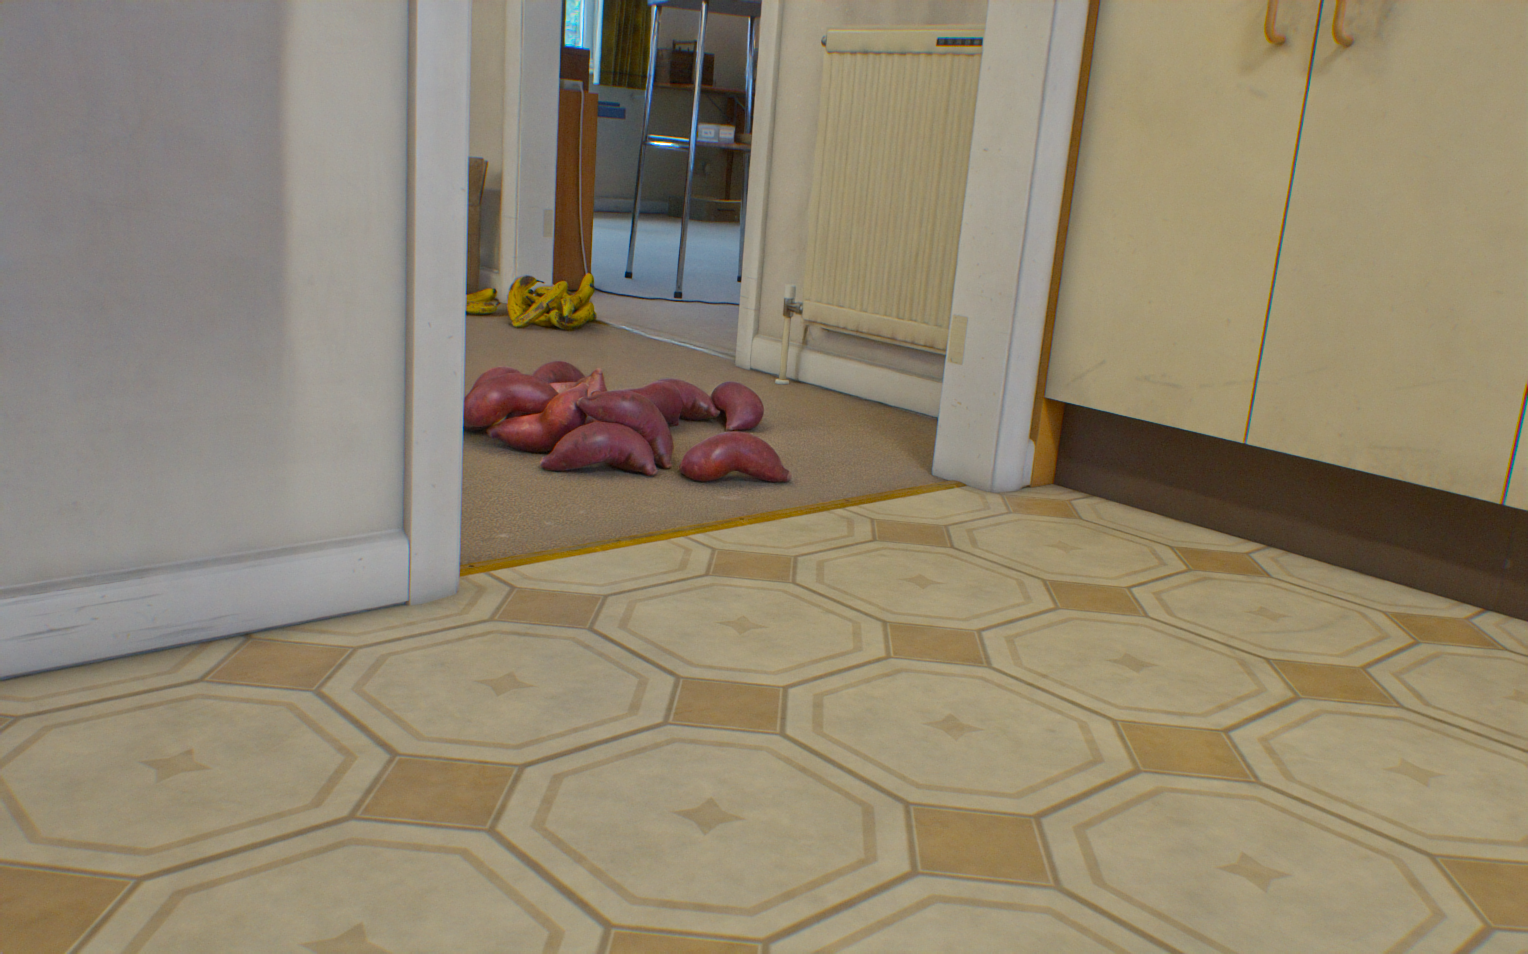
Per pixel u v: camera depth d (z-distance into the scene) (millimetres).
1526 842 1114
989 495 2105
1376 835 1108
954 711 1282
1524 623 1689
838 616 1511
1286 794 1170
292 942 853
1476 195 1630
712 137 4357
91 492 1210
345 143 1290
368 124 1301
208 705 1171
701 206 7943
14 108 1096
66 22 1106
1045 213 2030
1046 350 2122
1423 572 1786
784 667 1353
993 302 2076
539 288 3509
